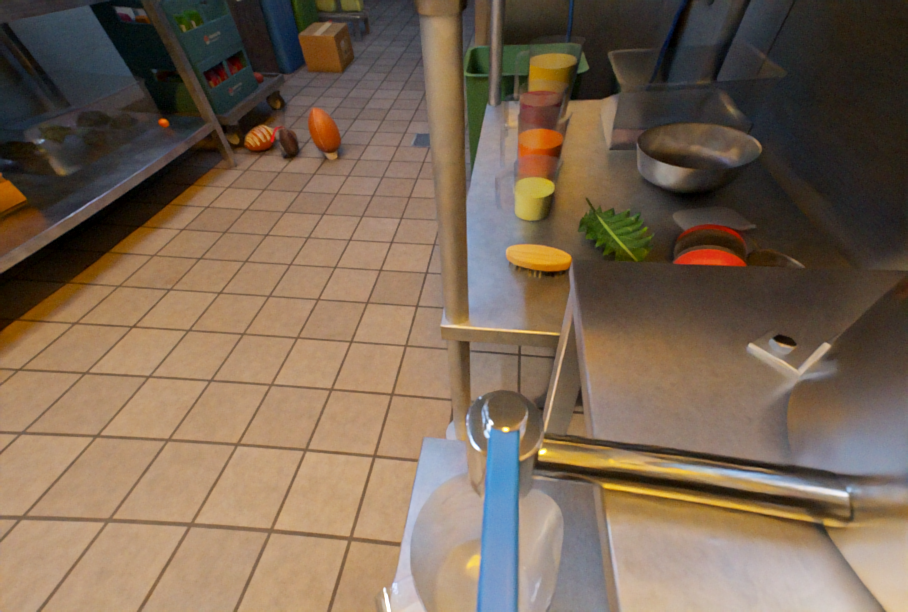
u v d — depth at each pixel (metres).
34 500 0.897
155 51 1.803
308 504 0.850
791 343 0.313
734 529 0.236
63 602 0.773
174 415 1.013
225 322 1.226
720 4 1.387
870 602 0.217
